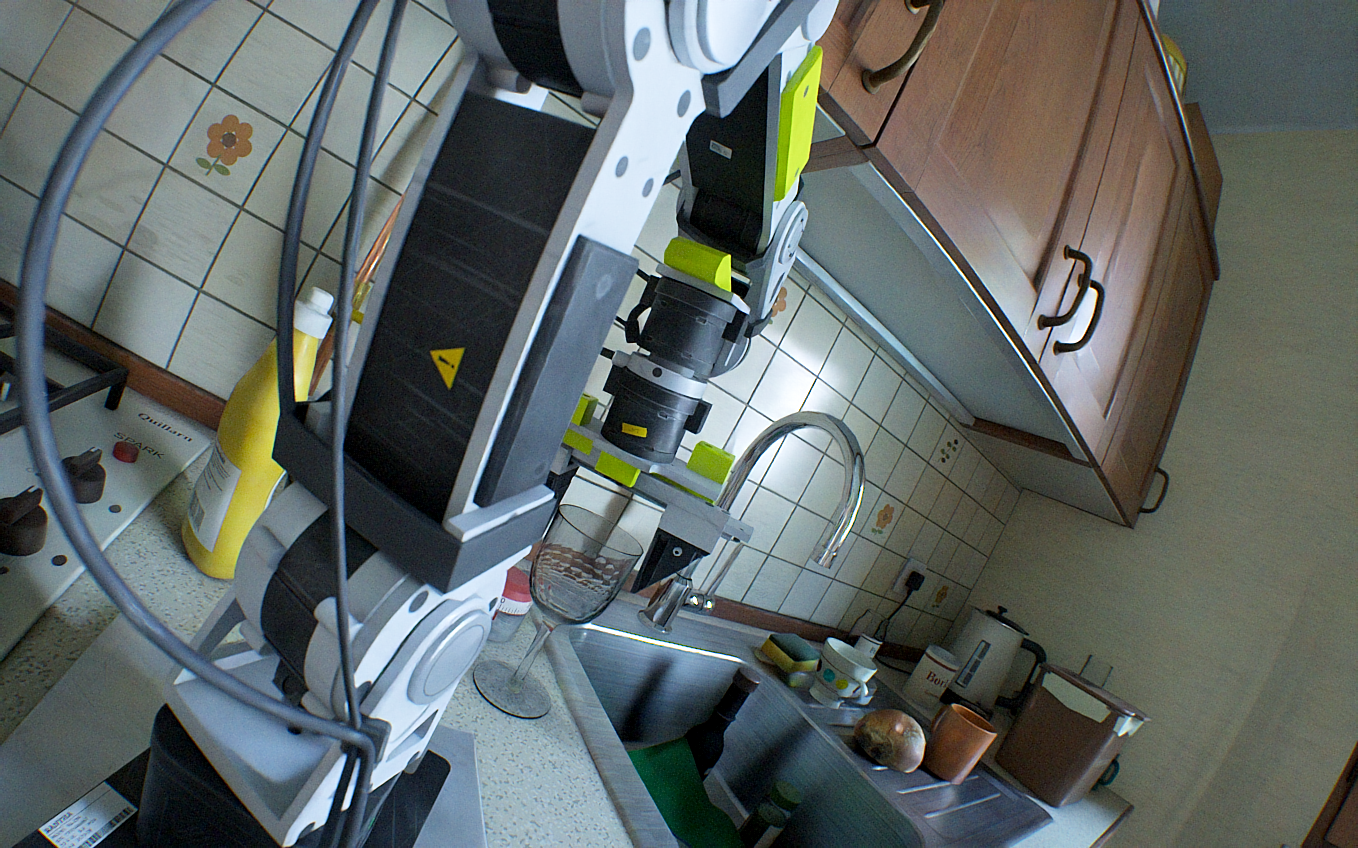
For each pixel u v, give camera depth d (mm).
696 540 359
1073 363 656
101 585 66
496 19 121
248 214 469
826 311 837
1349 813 460
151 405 441
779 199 292
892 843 453
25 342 53
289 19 438
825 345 850
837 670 695
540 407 152
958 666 889
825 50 372
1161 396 923
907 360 892
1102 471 806
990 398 872
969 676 960
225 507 304
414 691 149
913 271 619
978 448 1134
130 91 379
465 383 147
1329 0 623
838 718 678
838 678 693
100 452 280
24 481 232
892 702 846
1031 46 494
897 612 1129
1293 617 666
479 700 367
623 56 114
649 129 139
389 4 480
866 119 402
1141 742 798
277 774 132
